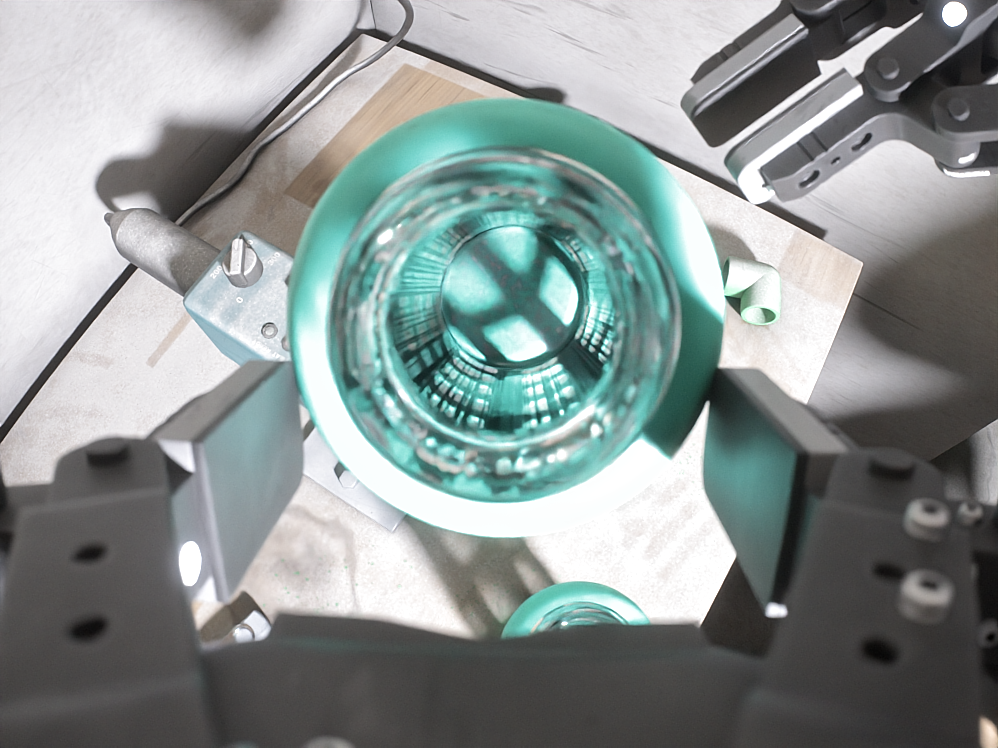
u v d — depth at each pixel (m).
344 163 0.668
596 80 0.680
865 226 0.633
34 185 0.494
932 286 0.638
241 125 0.685
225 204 0.652
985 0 0.127
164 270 0.466
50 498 0.060
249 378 0.100
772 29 0.160
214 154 0.672
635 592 0.506
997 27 0.134
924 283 0.642
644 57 0.621
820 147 0.155
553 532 0.525
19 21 0.406
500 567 0.515
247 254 0.422
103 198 0.570
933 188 0.547
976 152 0.143
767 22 0.165
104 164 0.551
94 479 0.064
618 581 0.510
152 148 0.593
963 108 0.131
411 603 0.505
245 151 0.679
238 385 0.097
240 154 0.678
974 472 1.341
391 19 0.763
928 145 0.148
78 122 0.503
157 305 0.609
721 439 0.106
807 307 0.599
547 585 0.510
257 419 0.095
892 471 0.066
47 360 0.596
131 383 0.578
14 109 0.441
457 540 0.524
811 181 0.164
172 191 0.645
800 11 0.157
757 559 0.087
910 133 0.150
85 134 0.516
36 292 0.548
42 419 0.566
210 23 0.573
